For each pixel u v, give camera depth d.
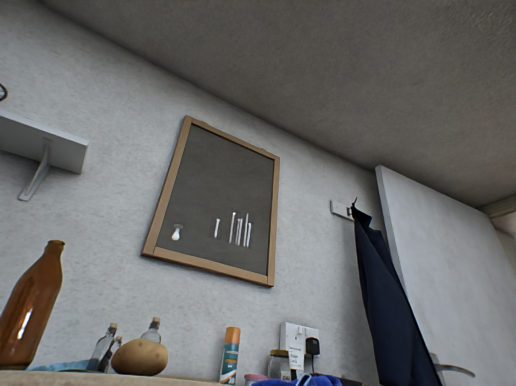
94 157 1.115
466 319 1.511
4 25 1.196
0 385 0.446
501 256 1.960
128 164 1.164
